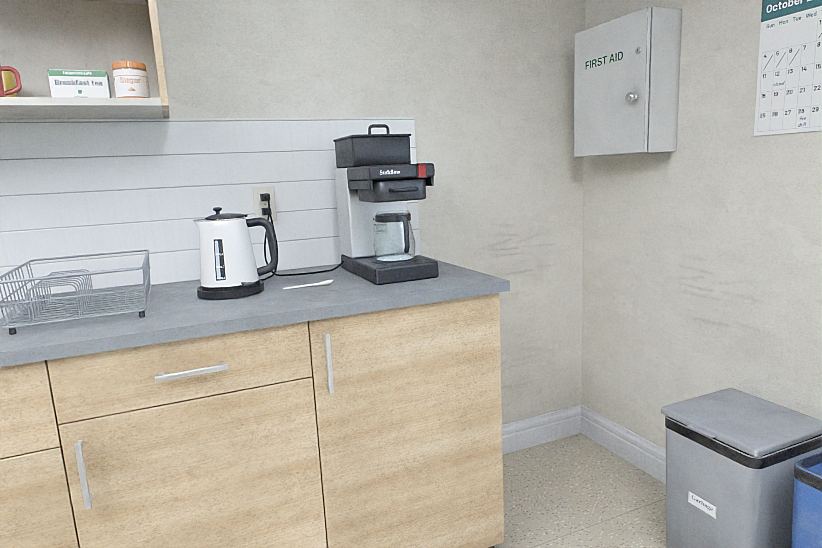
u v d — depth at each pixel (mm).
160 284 1754
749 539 1457
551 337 2430
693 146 1856
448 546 1633
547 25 2185
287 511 1413
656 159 2002
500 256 2261
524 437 2433
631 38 1852
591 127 2074
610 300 2304
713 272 1842
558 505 2023
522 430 2428
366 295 1451
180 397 1265
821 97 1475
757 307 1714
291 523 1422
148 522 1279
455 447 1590
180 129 1715
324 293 1501
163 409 1254
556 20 2198
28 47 1530
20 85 1366
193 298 1518
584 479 2182
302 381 1376
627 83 1890
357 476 1478
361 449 1470
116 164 1661
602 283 2336
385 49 1941
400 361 1477
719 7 1714
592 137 2076
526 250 2307
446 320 1515
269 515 1395
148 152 1690
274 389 1351
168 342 1237
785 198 1597
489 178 2185
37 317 1292
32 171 1580
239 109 1780
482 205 2191
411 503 1559
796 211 1573
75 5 1558
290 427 1382
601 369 2405
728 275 1793
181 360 1254
